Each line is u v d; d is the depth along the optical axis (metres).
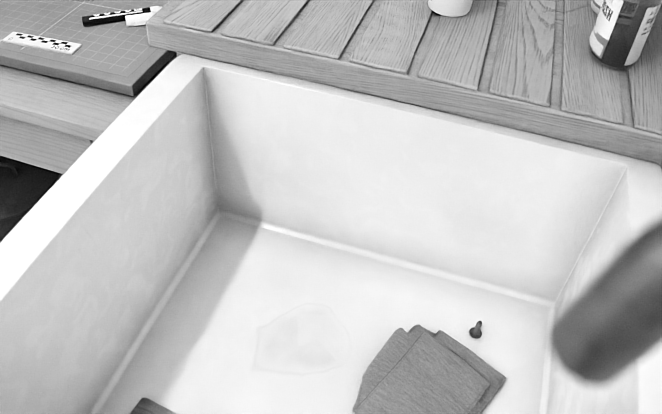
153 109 0.537
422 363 0.576
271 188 0.681
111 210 0.493
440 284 0.674
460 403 0.551
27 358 0.424
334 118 0.585
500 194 0.583
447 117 0.550
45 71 0.798
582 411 0.455
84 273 0.475
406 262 0.690
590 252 0.565
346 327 0.627
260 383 0.575
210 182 0.689
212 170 0.686
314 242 0.710
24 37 0.833
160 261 0.611
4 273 0.396
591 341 0.111
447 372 0.571
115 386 0.562
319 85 0.577
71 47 0.817
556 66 0.569
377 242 0.685
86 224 0.462
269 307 0.640
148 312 0.612
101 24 0.874
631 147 0.514
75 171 0.473
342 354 0.603
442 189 0.602
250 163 0.664
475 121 0.548
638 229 0.458
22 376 0.423
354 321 0.632
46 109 0.757
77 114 0.752
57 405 0.479
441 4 0.613
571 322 0.115
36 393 0.445
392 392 0.556
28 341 0.421
